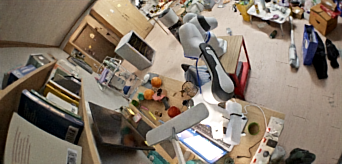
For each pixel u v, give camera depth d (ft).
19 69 0.685
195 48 1.707
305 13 3.562
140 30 13.096
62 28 6.598
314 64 2.929
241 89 3.989
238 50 3.446
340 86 1.796
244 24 6.314
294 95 3.246
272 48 4.628
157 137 1.386
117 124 2.331
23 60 1.664
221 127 1.505
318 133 2.009
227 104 1.826
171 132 1.317
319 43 2.938
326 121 1.927
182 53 8.270
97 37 14.975
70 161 0.715
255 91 4.357
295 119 2.875
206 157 1.605
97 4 9.193
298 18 4.082
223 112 1.578
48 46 5.506
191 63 7.290
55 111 0.880
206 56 1.559
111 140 1.572
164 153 2.329
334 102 1.880
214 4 9.267
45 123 0.764
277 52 4.391
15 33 1.282
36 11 1.957
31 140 0.445
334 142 1.309
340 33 1.987
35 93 0.795
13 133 0.284
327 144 1.531
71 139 0.993
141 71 10.328
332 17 1.915
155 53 10.457
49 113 0.803
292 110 3.087
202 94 1.658
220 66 1.527
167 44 10.052
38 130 0.561
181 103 3.201
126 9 11.360
